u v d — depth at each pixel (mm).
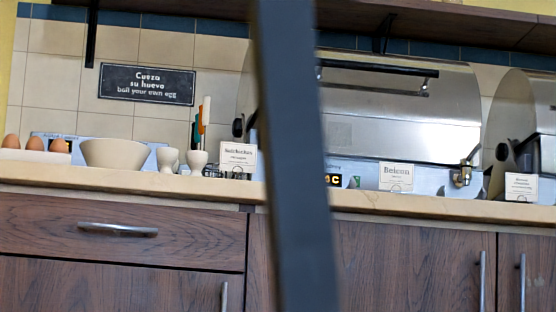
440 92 3302
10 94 3602
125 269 2867
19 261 2829
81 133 3612
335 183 3197
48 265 2839
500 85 3619
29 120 3594
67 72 3646
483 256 2975
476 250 3022
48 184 2876
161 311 2860
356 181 3204
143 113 3657
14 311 2802
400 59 3381
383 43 3833
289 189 482
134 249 2881
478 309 2989
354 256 2967
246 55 3485
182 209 2922
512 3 3948
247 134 3285
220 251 2915
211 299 2886
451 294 2986
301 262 477
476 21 3691
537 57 3913
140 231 2851
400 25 3749
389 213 3005
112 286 2854
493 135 3645
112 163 2933
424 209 2990
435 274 2991
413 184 3234
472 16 3657
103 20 3698
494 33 3773
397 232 2998
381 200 2977
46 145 3266
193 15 3739
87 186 2878
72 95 3633
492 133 3655
